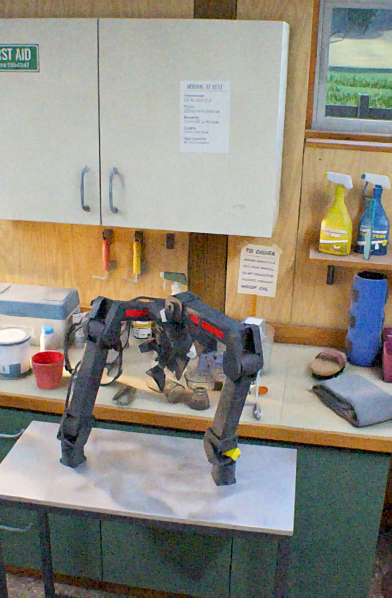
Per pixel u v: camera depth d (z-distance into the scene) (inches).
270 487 69.58
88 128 82.72
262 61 76.30
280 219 94.99
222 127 79.70
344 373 91.58
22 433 85.98
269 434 78.63
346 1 88.75
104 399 83.39
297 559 85.58
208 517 64.86
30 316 95.58
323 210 93.43
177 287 96.48
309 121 94.93
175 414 80.48
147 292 102.56
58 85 81.54
